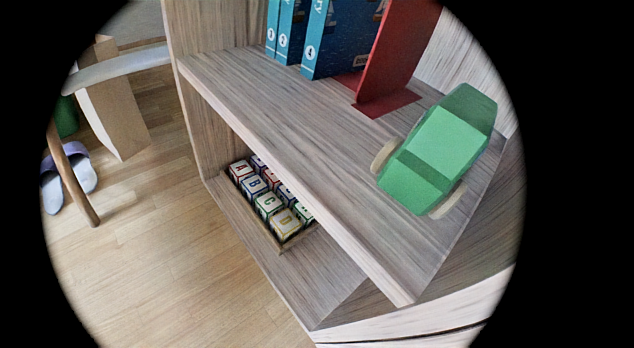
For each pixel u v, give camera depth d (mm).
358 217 133
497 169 183
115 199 533
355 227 128
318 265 365
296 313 314
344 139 181
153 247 471
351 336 181
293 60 263
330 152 168
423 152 119
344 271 363
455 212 145
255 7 265
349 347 195
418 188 118
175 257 465
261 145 167
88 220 456
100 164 598
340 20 200
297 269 357
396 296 113
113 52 432
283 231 347
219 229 521
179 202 554
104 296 388
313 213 148
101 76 343
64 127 623
